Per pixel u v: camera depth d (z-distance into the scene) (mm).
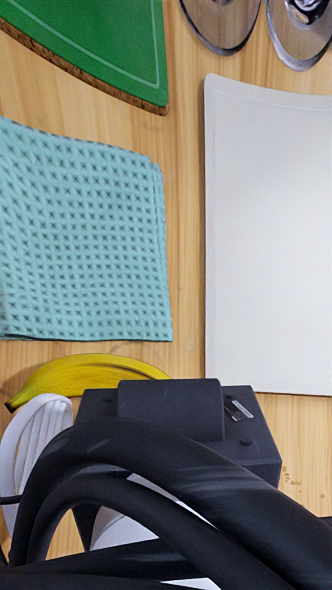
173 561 52
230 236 428
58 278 398
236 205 432
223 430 189
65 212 406
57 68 421
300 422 425
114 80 423
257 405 220
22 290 383
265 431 200
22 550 86
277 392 419
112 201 414
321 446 426
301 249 439
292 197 443
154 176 424
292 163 445
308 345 429
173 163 432
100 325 400
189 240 428
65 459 59
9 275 383
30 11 415
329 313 437
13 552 88
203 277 426
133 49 427
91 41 422
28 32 414
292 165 445
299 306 432
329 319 436
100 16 424
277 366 421
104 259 407
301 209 443
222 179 432
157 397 186
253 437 195
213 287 420
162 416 184
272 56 455
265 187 439
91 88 425
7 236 389
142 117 431
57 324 389
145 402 184
